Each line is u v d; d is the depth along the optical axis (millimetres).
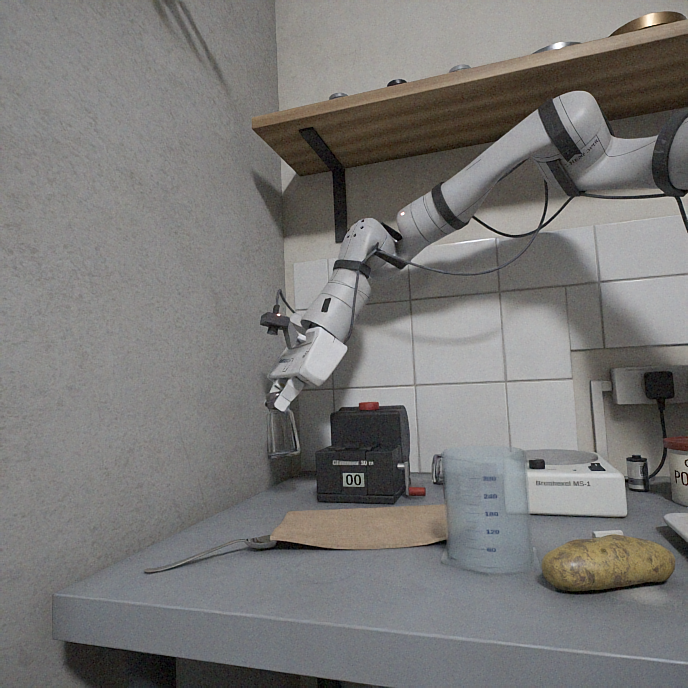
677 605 346
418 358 880
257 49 922
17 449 418
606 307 794
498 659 309
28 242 441
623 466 778
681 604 347
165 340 613
